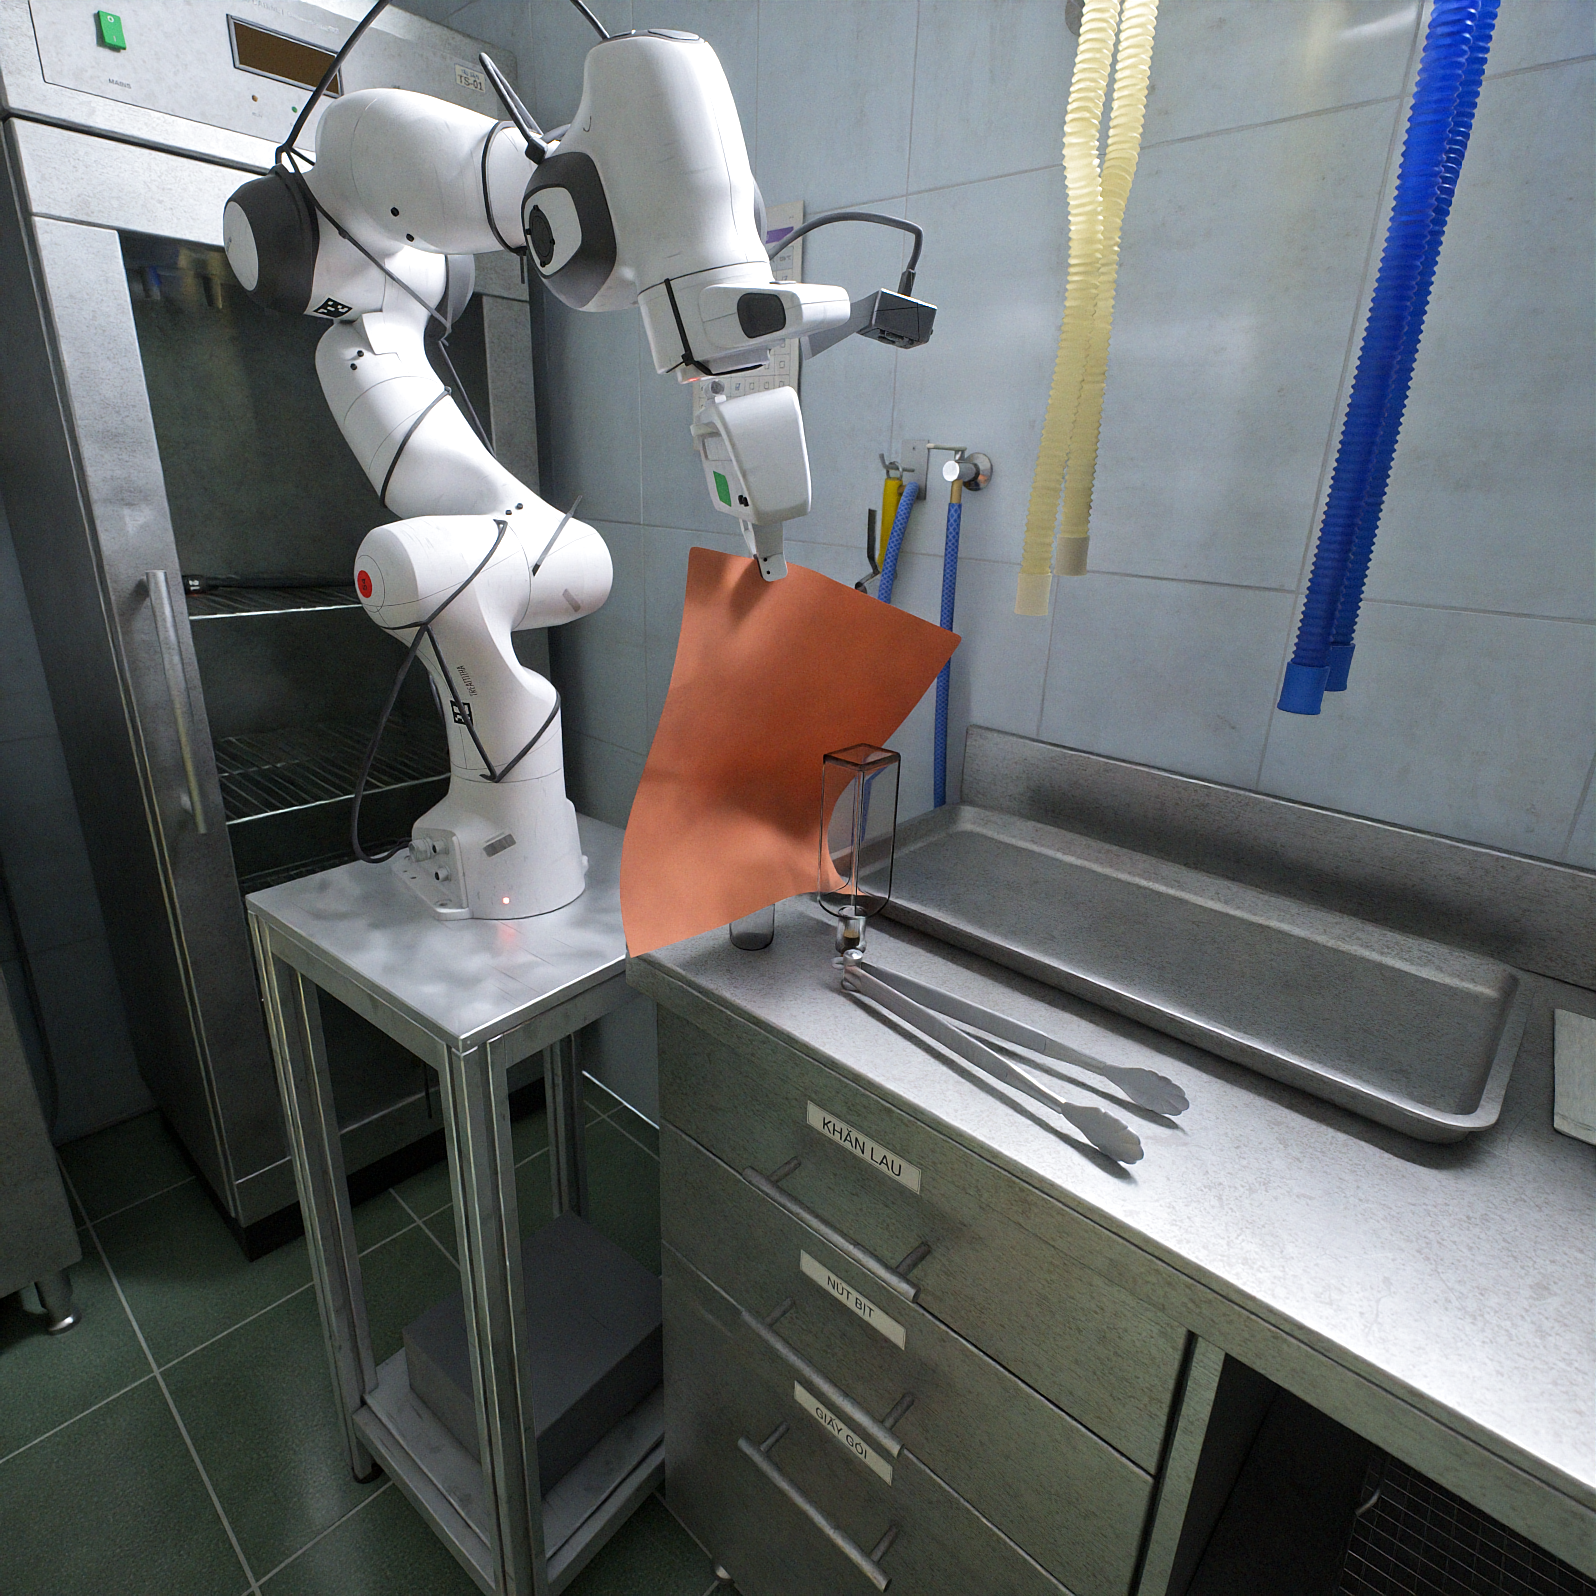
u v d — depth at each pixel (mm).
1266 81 809
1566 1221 531
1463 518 783
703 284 554
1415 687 833
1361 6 755
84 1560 1127
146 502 1134
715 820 773
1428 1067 661
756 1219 814
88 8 990
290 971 979
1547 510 746
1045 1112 605
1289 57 794
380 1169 1685
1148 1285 515
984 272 1021
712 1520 997
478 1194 787
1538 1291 483
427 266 873
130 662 1163
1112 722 1035
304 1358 1387
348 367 866
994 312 1023
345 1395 1158
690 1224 892
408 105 703
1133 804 1021
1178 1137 586
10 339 1174
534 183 587
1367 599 844
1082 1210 535
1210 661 949
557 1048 1314
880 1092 628
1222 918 877
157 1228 1607
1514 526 762
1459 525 786
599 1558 1148
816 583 684
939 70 1005
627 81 520
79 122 1008
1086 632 1033
